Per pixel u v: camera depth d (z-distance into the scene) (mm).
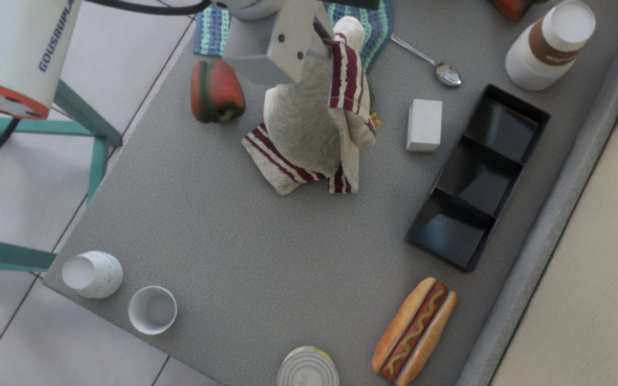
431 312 874
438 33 986
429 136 908
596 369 572
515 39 985
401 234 939
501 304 882
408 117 955
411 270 931
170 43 1937
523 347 778
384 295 925
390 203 946
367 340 915
